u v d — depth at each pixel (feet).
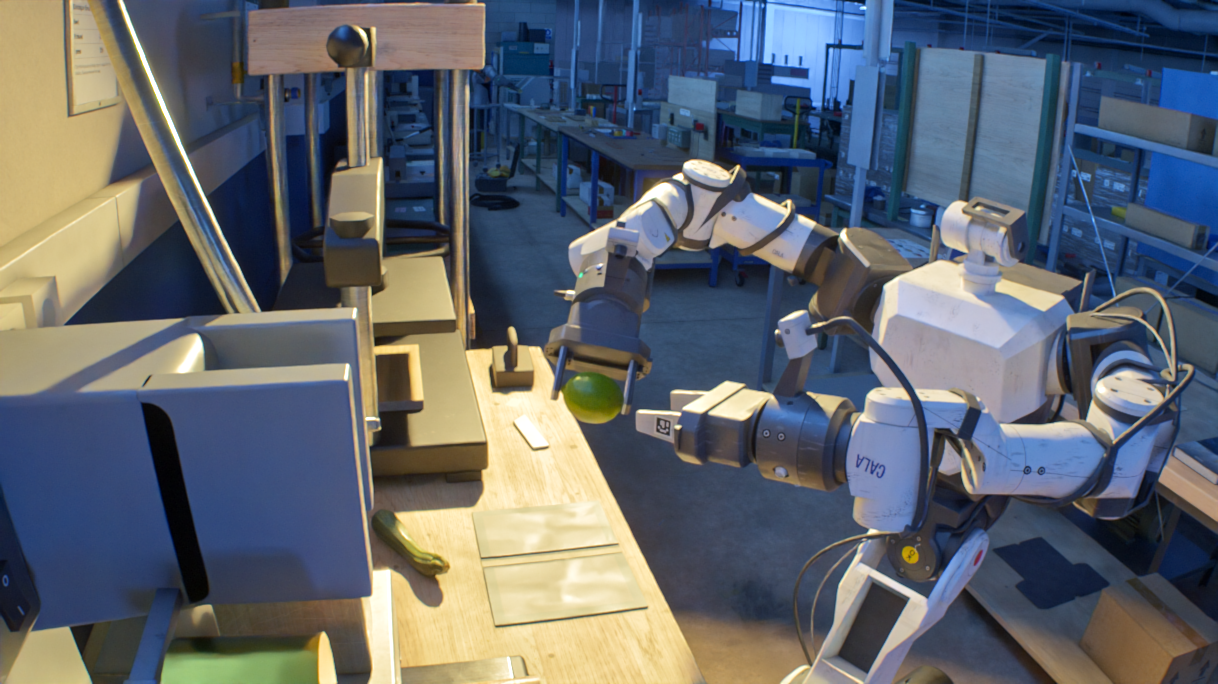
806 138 37.610
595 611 3.160
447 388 4.600
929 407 2.097
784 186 19.536
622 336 3.017
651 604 3.229
